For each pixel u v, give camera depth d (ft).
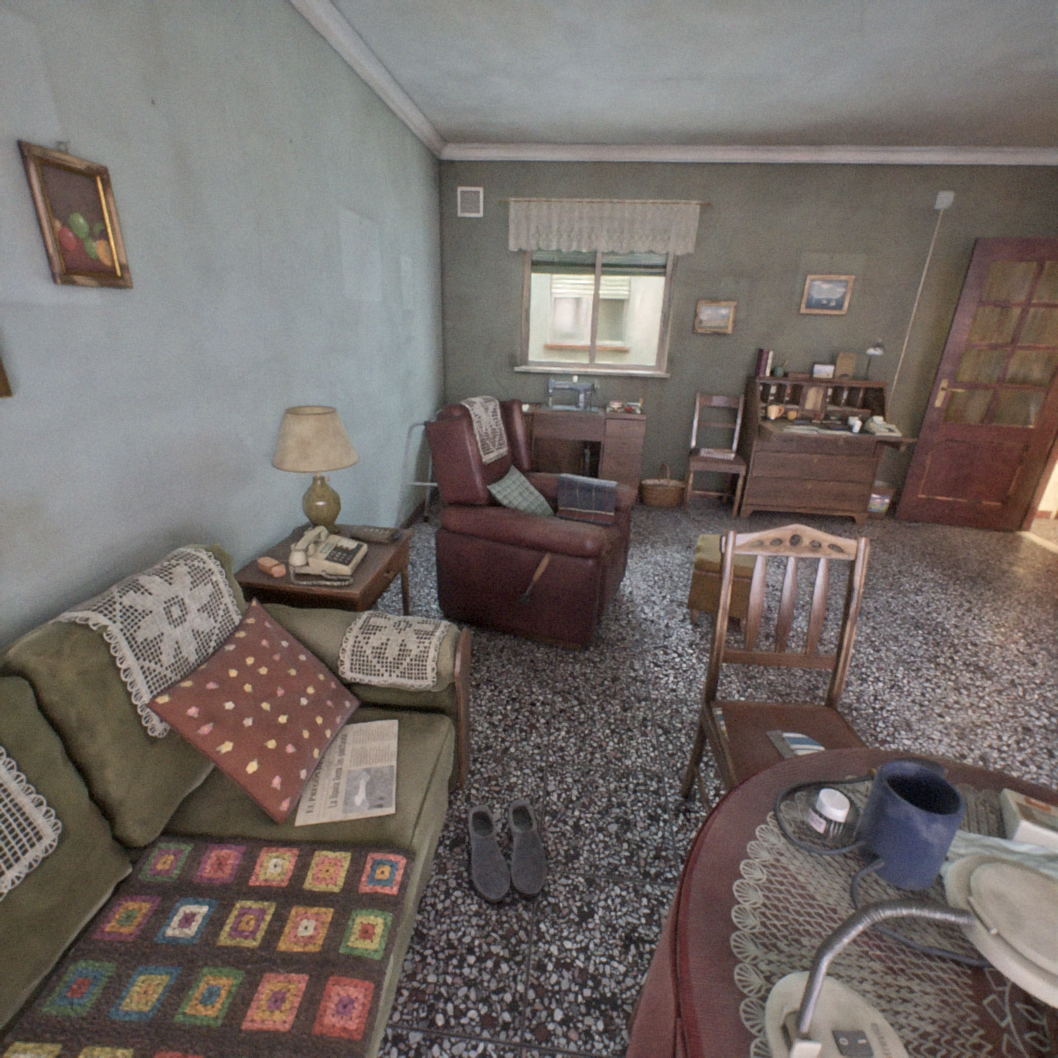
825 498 13.789
